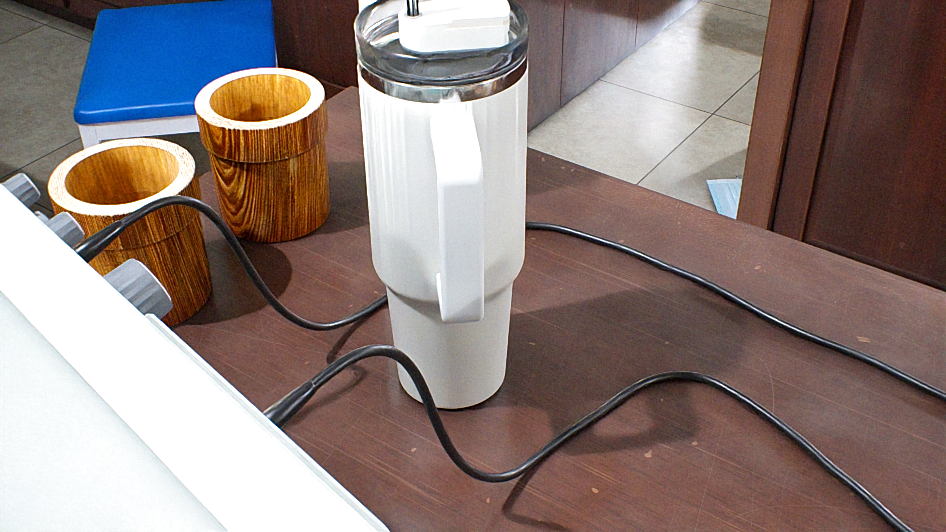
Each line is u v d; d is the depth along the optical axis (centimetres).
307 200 77.9
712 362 68.3
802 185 195.7
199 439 28.7
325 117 76.7
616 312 72.2
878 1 171.2
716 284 73.7
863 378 67.0
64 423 30.4
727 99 279.0
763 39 306.1
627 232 79.4
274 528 26.4
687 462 61.7
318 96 76.1
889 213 188.3
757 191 199.1
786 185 197.6
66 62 299.1
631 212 81.4
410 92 51.6
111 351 31.4
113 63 221.5
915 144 179.4
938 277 189.0
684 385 66.7
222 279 75.5
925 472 61.0
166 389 30.0
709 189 246.2
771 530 57.9
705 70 291.7
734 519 58.5
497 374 65.1
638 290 74.1
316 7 246.5
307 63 257.7
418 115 52.2
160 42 227.6
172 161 70.7
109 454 29.4
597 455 62.2
